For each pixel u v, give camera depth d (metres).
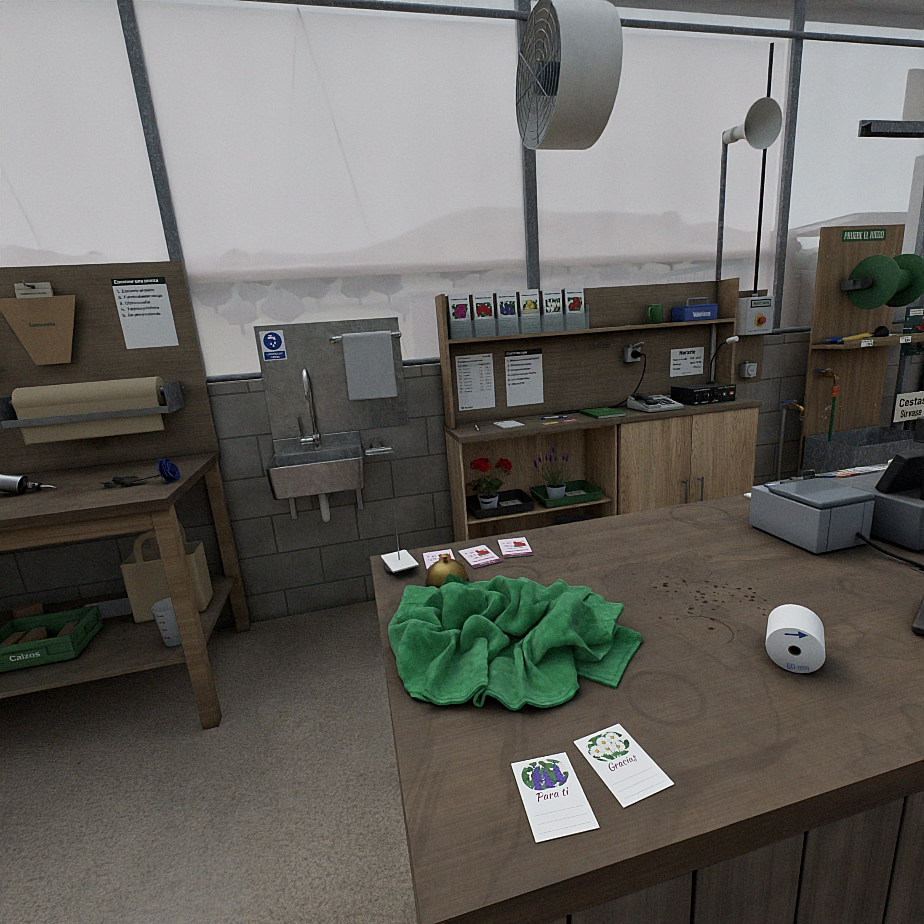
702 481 2.513
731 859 0.456
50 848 1.414
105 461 2.161
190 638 1.728
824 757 0.500
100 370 2.081
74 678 1.682
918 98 2.866
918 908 0.554
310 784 1.558
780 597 0.784
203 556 2.118
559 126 1.913
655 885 0.439
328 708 1.877
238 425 2.279
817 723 0.542
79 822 1.487
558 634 0.643
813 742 0.518
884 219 2.989
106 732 1.839
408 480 2.532
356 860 1.320
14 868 1.365
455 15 2.212
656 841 0.432
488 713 0.590
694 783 0.483
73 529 1.570
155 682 2.100
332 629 2.393
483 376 2.487
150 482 1.791
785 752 0.509
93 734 1.833
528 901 0.403
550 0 1.767
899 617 0.713
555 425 2.283
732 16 2.506
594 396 2.659
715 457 2.551
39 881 1.326
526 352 2.513
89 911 1.245
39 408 1.917
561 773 0.503
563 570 0.922
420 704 0.613
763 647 0.670
